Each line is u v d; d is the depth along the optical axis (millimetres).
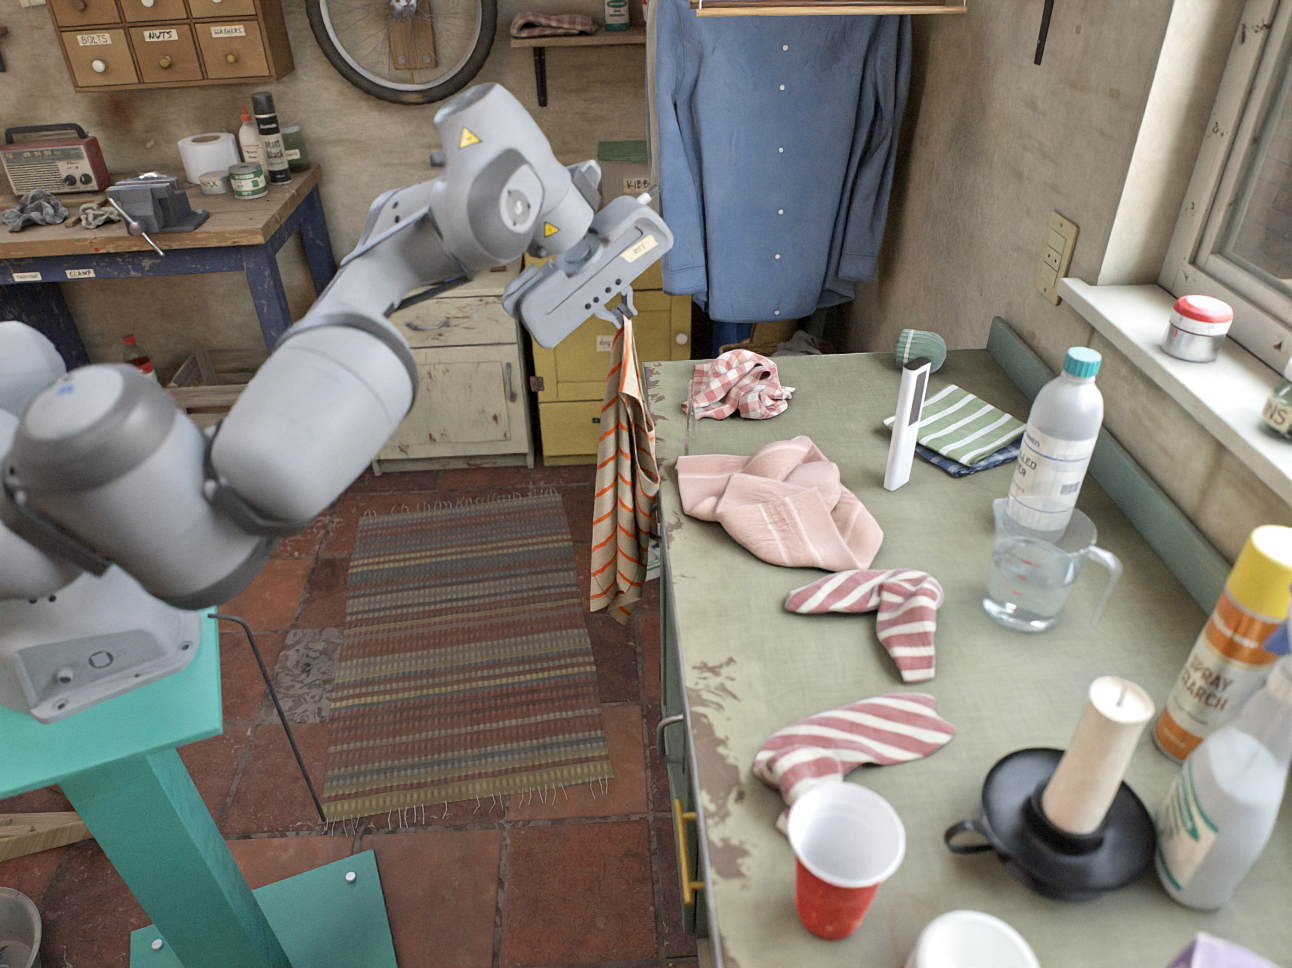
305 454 624
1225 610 690
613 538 1198
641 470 1165
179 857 1126
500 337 2493
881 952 642
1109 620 921
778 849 714
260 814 1765
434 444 2687
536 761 1861
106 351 2888
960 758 783
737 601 959
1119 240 1125
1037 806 681
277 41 2291
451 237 813
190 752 1895
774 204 1778
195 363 2687
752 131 1690
